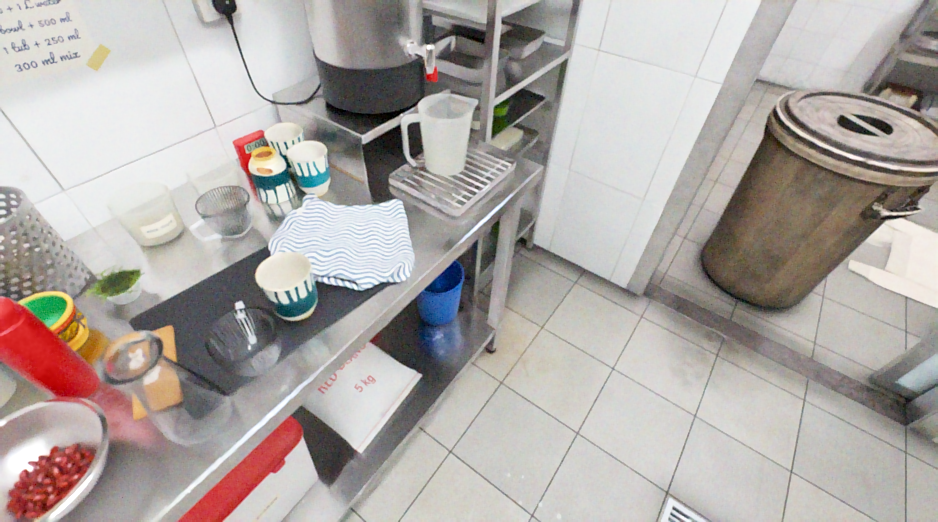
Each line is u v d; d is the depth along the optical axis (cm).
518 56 129.6
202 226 86.6
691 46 121.6
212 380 63.2
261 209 90.8
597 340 168.3
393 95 91.2
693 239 211.1
